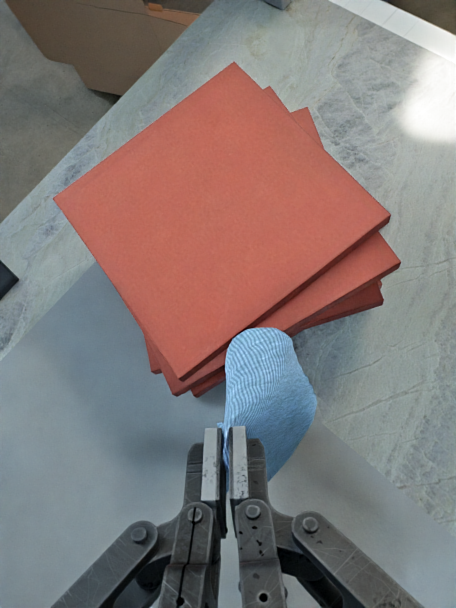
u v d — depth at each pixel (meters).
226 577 0.396
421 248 0.443
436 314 0.424
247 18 0.556
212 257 0.380
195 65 0.551
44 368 0.479
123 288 0.387
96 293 0.492
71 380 0.470
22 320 0.500
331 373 0.426
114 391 0.459
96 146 0.545
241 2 0.565
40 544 0.432
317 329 0.440
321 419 0.417
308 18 0.540
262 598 0.137
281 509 0.402
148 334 0.372
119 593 0.149
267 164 0.395
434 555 0.373
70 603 0.144
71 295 0.497
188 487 0.181
